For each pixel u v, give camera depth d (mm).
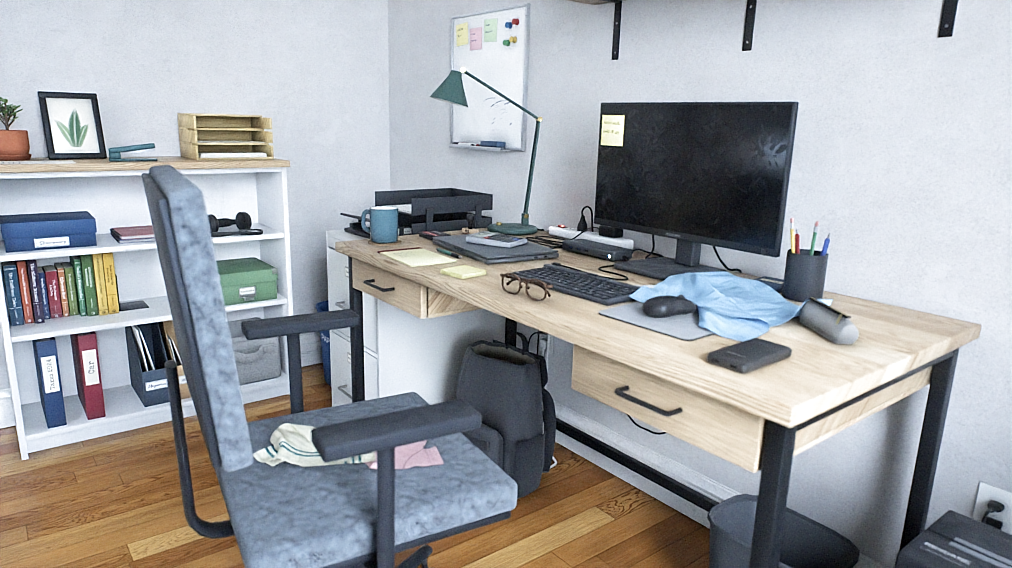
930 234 1365
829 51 1479
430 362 2287
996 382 1306
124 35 2357
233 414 929
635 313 1276
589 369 1202
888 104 1398
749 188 1454
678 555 1761
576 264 1721
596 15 1996
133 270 2500
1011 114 1236
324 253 2978
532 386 1935
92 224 2173
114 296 2326
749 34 1617
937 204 1349
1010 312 1274
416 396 1539
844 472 1568
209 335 891
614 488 2075
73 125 2229
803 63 1527
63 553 1702
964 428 1360
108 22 2320
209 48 2531
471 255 1748
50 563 1663
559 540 1810
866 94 1429
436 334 2279
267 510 1081
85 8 2273
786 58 1557
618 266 1664
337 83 2861
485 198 2369
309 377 2887
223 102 2598
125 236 2239
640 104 1660
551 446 2088
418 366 2259
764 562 970
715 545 1411
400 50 2893
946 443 1389
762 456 968
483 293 1408
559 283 1447
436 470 1218
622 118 1709
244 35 2597
